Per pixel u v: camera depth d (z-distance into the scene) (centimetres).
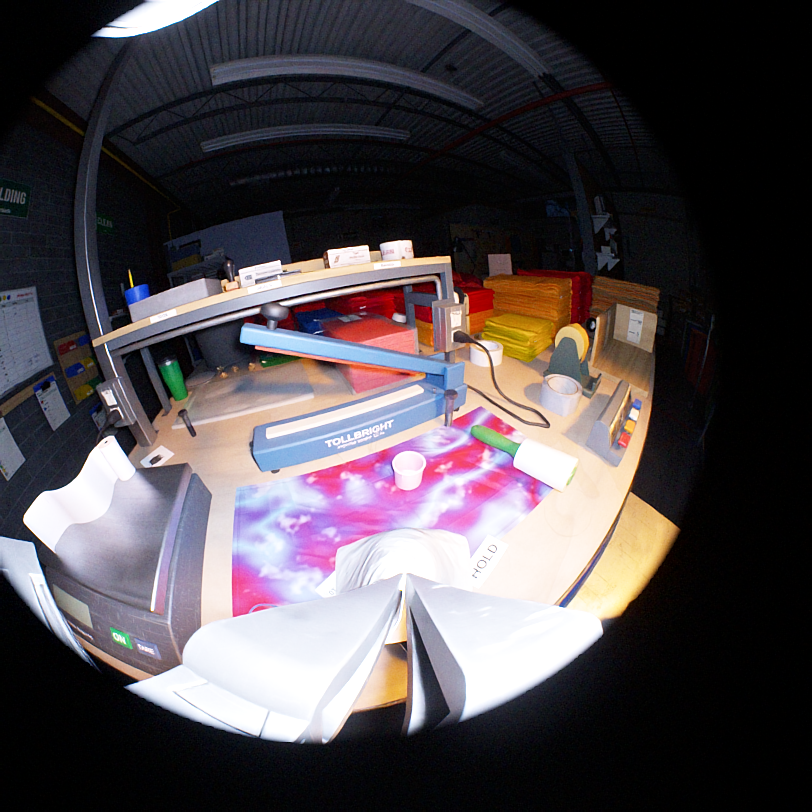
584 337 32.3
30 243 46.5
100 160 92.4
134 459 42.3
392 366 39.5
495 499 22.5
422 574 7.1
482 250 345.9
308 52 77.9
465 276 147.4
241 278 56.1
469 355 68.5
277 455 36.7
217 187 345.7
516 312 76.2
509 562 12.9
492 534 17.8
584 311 66.2
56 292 83.7
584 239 110.5
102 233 137.3
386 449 39.3
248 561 20.9
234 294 44.0
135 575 9.4
